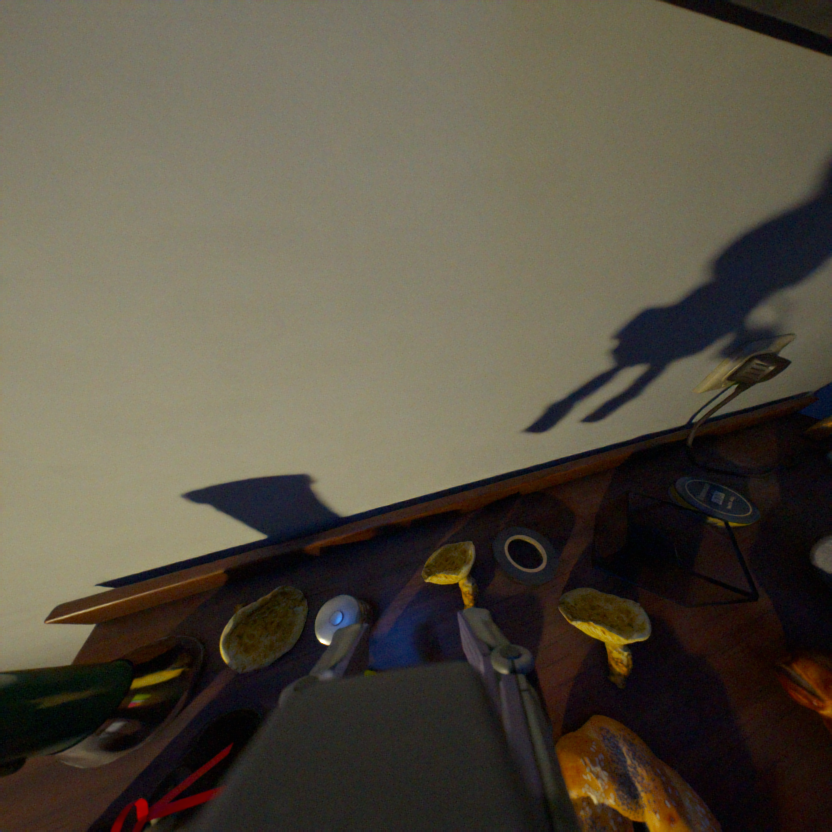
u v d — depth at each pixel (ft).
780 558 0.808
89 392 0.346
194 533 0.664
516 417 0.735
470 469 0.896
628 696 0.562
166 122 0.214
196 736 0.529
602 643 0.641
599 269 0.453
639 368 0.746
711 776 0.473
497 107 0.267
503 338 0.501
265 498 0.648
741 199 0.437
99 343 0.310
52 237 0.240
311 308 0.354
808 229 0.540
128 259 0.265
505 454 0.895
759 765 0.482
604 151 0.325
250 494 0.617
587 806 0.415
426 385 0.531
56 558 0.571
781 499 1.002
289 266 0.312
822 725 0.521
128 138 0.214
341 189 0.276
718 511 0.891
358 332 0.401
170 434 0.430
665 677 0.586
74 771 0.496
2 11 0.166
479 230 0.347
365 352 0.430
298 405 0.468
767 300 0.691
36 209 0.226
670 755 0.494
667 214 0.415
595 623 0.583
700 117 0.330
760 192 0.439
